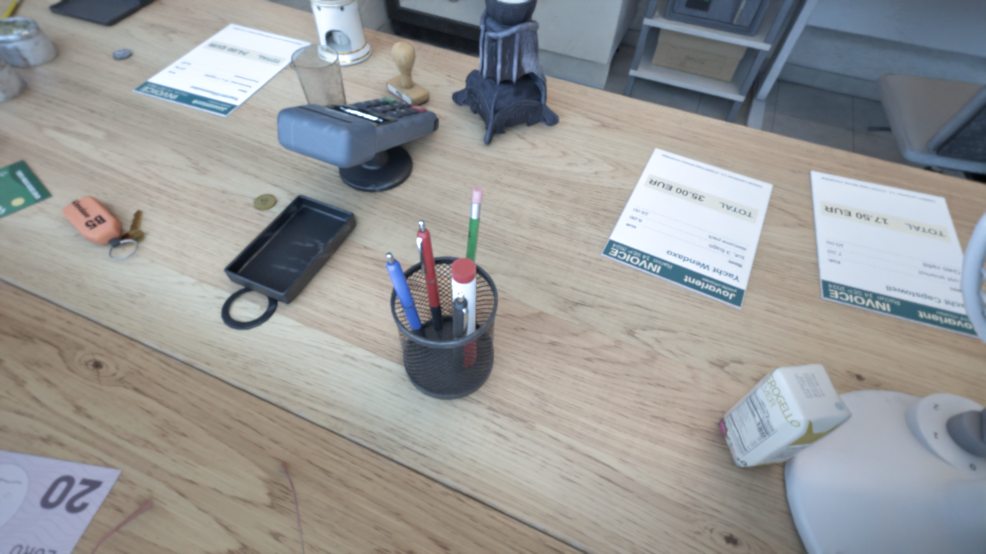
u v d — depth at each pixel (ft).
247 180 1.910
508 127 2.174
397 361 1.458
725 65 6.940
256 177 1.922
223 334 1.495
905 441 1.266
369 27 7.880
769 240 1.807
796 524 1.212
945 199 1.969
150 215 1.781
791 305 1.631
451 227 1.796
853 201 1.938
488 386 1.419
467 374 1.429
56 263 1.637
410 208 1.848
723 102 7.602
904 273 1.722
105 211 1.714
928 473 1.195
